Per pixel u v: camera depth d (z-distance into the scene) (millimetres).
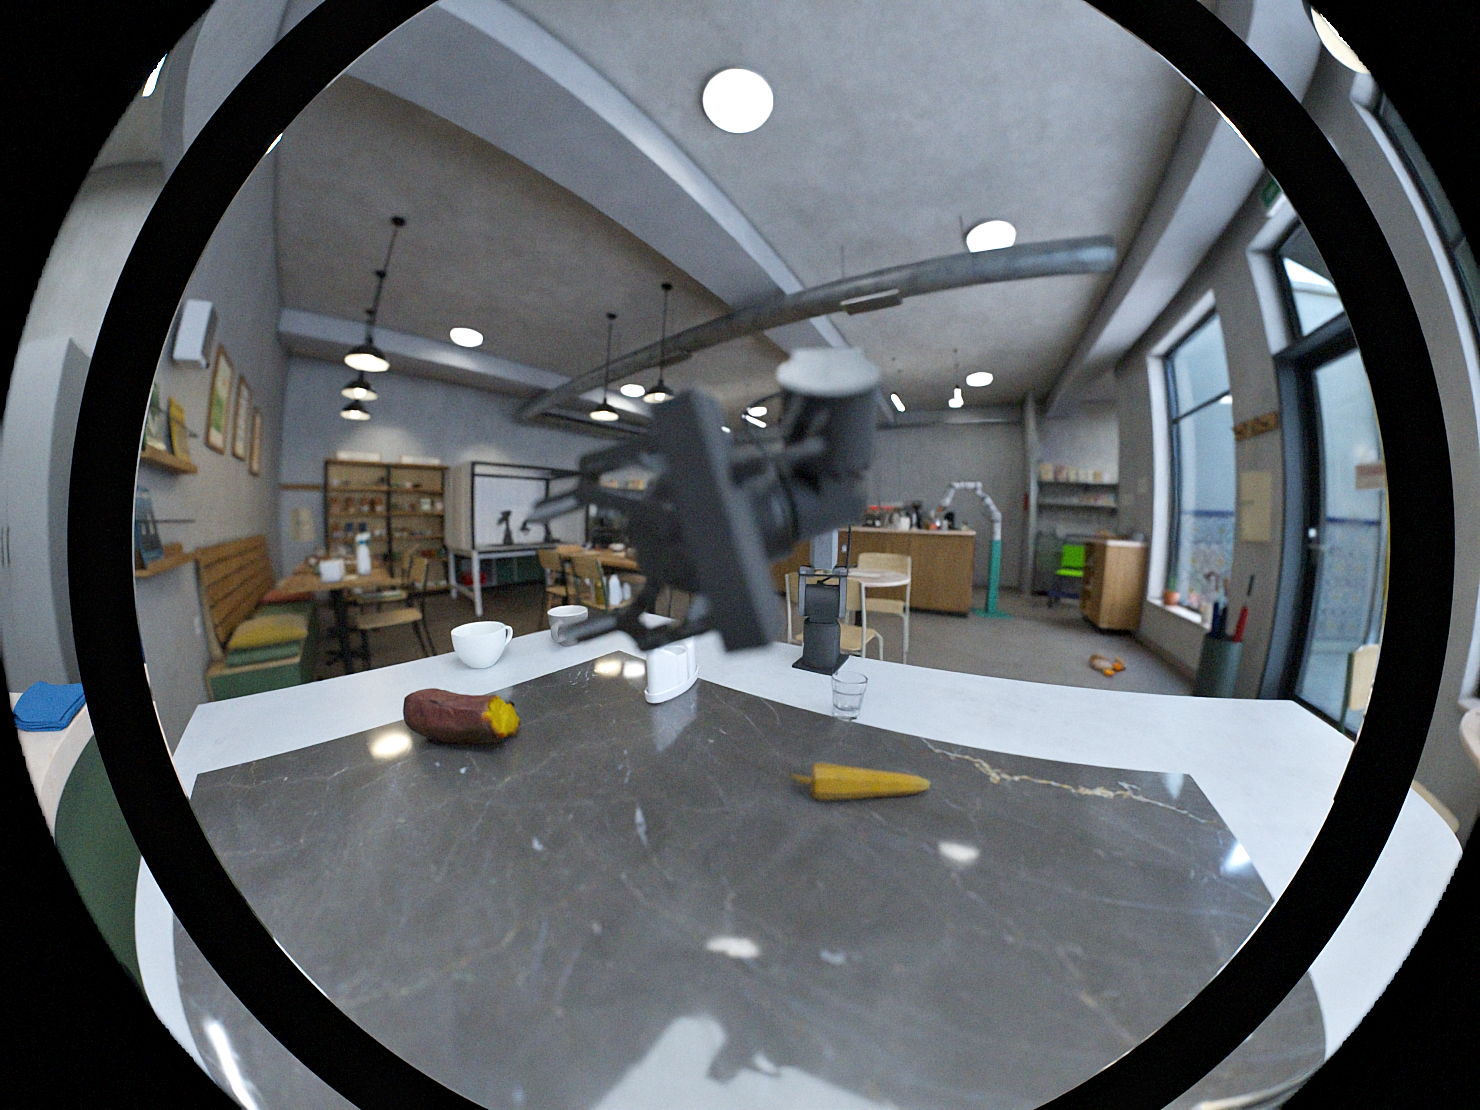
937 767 340
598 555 3133
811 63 983
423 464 3894
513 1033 92
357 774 242
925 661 2605
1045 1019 93
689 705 485
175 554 592
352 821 189
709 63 985
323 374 2887
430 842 200
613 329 3469
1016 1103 56
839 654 679
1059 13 503
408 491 3927
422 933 129
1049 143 1140
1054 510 5049
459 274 2203
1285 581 1017
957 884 199
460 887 171
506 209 1687
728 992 136
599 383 3718
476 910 158
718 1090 83
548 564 2779
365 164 1011
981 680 548
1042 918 156
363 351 1473
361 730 312
